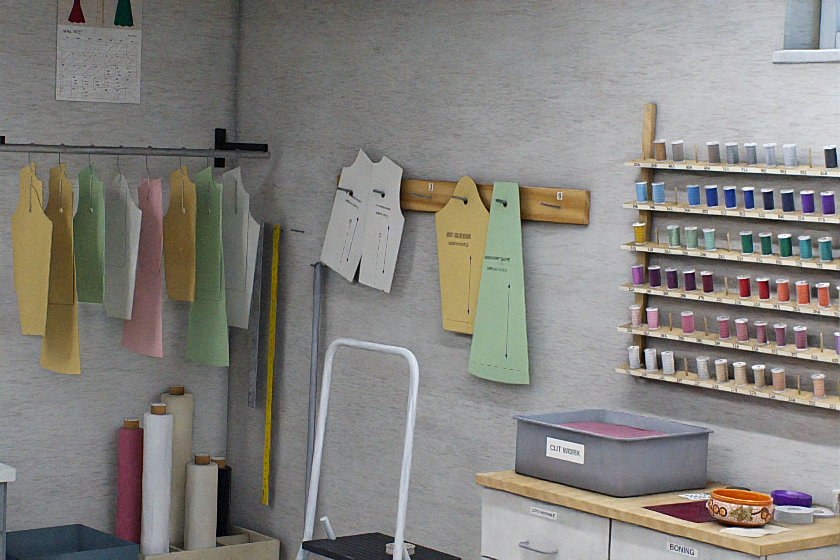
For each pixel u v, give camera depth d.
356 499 5.894
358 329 5.872
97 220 5.755
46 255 5.590
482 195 5.362
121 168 6.147
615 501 4.368
